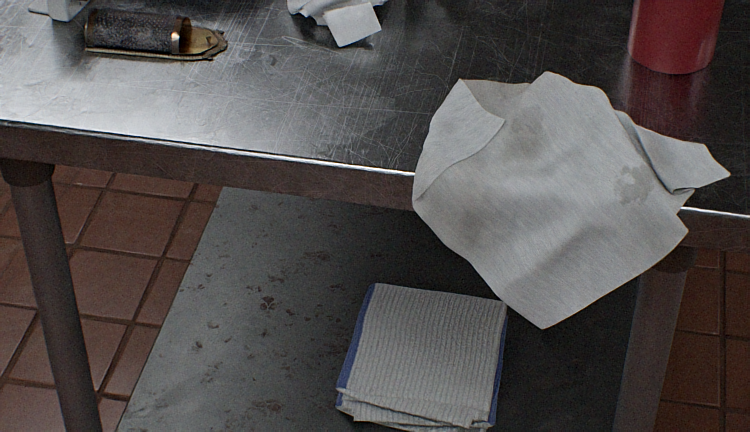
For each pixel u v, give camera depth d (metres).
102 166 1.200
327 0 1.280
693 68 1.246
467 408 1.723
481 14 1.324
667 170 1.117
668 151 1.139
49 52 1.270
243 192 2.117
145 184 2.528
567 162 1.135
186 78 1.239
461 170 1.136
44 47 1.276
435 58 1.266
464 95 1.200
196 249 2.016
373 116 1.197
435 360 1.784
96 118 1.192
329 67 1.254
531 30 1.303
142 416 1.771
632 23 1.253
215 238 2.035
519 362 1.848
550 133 1.142
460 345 1.805
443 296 1.872
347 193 1.165
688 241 1.128
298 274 1.977
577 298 1.182
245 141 1.169
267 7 1.331
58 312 1.422
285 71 1.248
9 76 1.240
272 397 1.797
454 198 1.136
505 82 1.237
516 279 1.174
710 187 1.125
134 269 2.354
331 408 1.784
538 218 1.141
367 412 1.744
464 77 1.243
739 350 2.217
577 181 1.126
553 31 1.302
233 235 2.040
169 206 2.482
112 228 2.436
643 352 1.294
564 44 1.285
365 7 1.272
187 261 2.373
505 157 1.136
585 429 1.759
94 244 2.404
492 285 1.190
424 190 1.135
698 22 1.211
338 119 1.193
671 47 1.228
